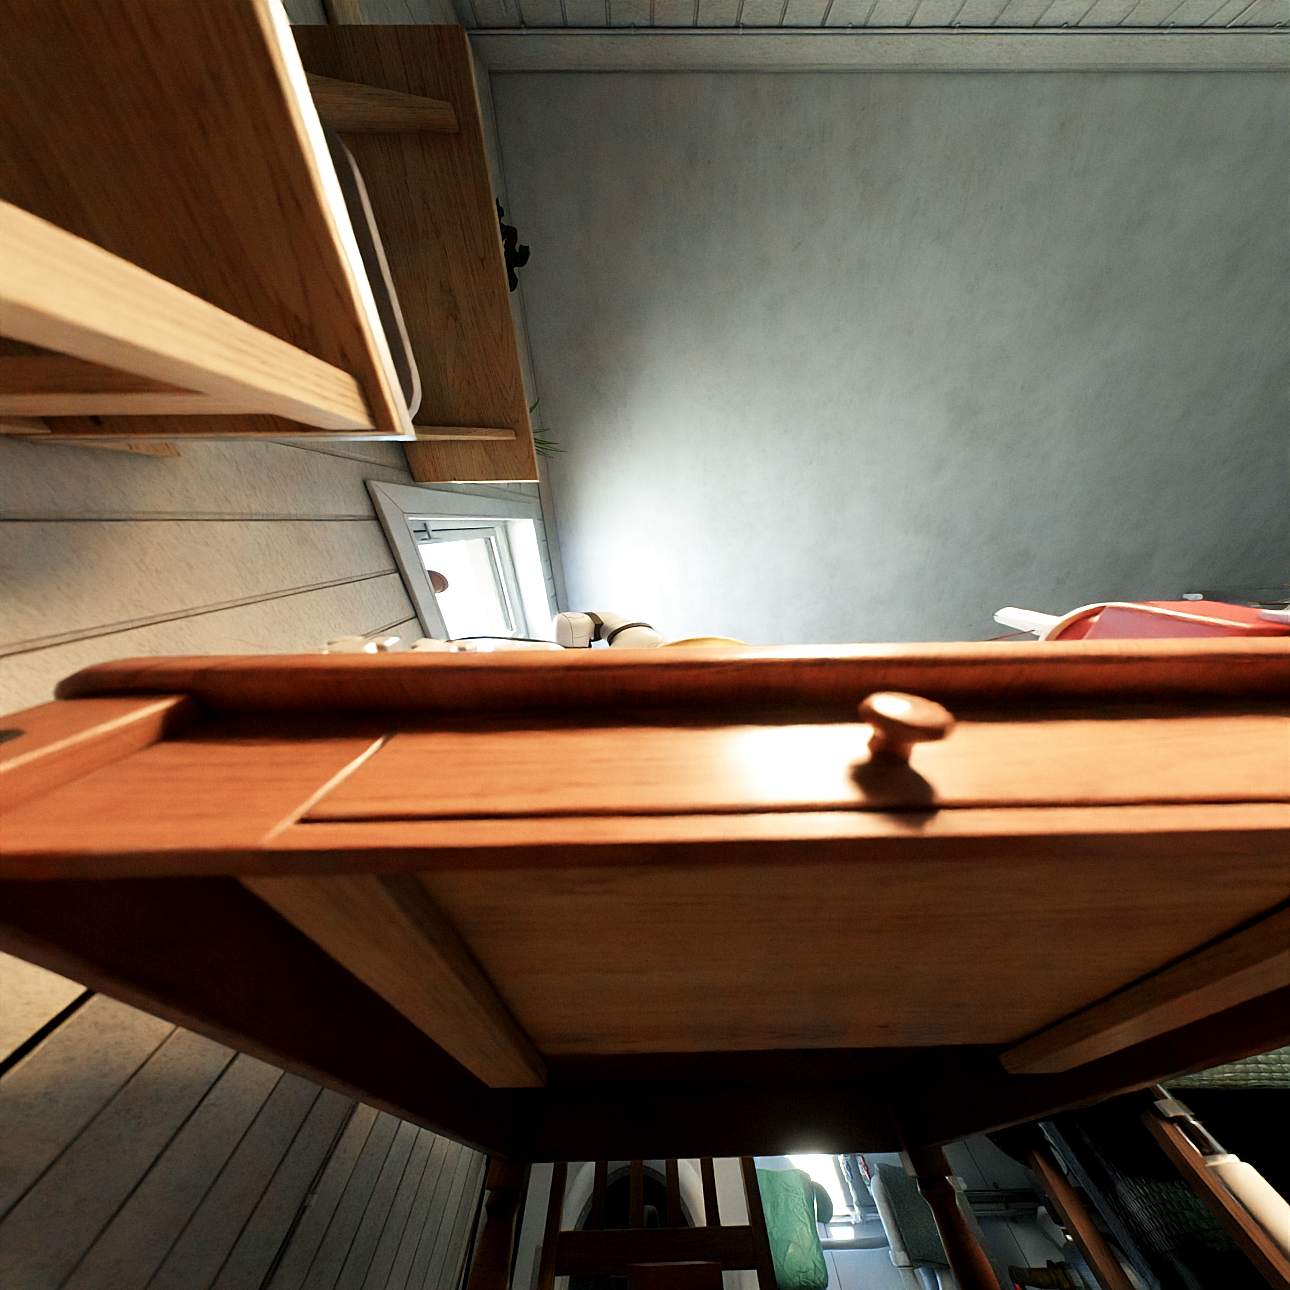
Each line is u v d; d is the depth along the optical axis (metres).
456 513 0.830
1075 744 0.158
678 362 1.379
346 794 0.135
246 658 0.194
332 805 0.129
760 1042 0.293
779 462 1.566
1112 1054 0.366
